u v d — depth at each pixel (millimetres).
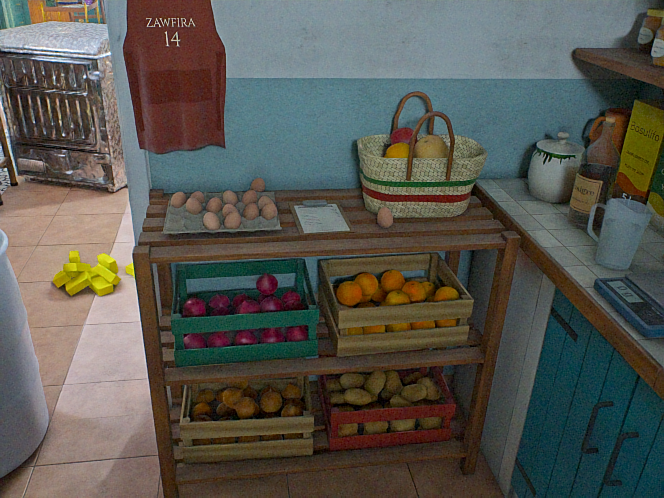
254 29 1661
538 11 1760
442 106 1845
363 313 1699
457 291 1852
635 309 1237
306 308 1917
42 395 2040
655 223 1677
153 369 1615
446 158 1622
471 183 1692
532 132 1932
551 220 1698
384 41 1731
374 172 1641
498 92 1853
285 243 1558
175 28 1573
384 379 2057
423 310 1737
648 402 1221
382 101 1809
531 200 1826
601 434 1386
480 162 1647
